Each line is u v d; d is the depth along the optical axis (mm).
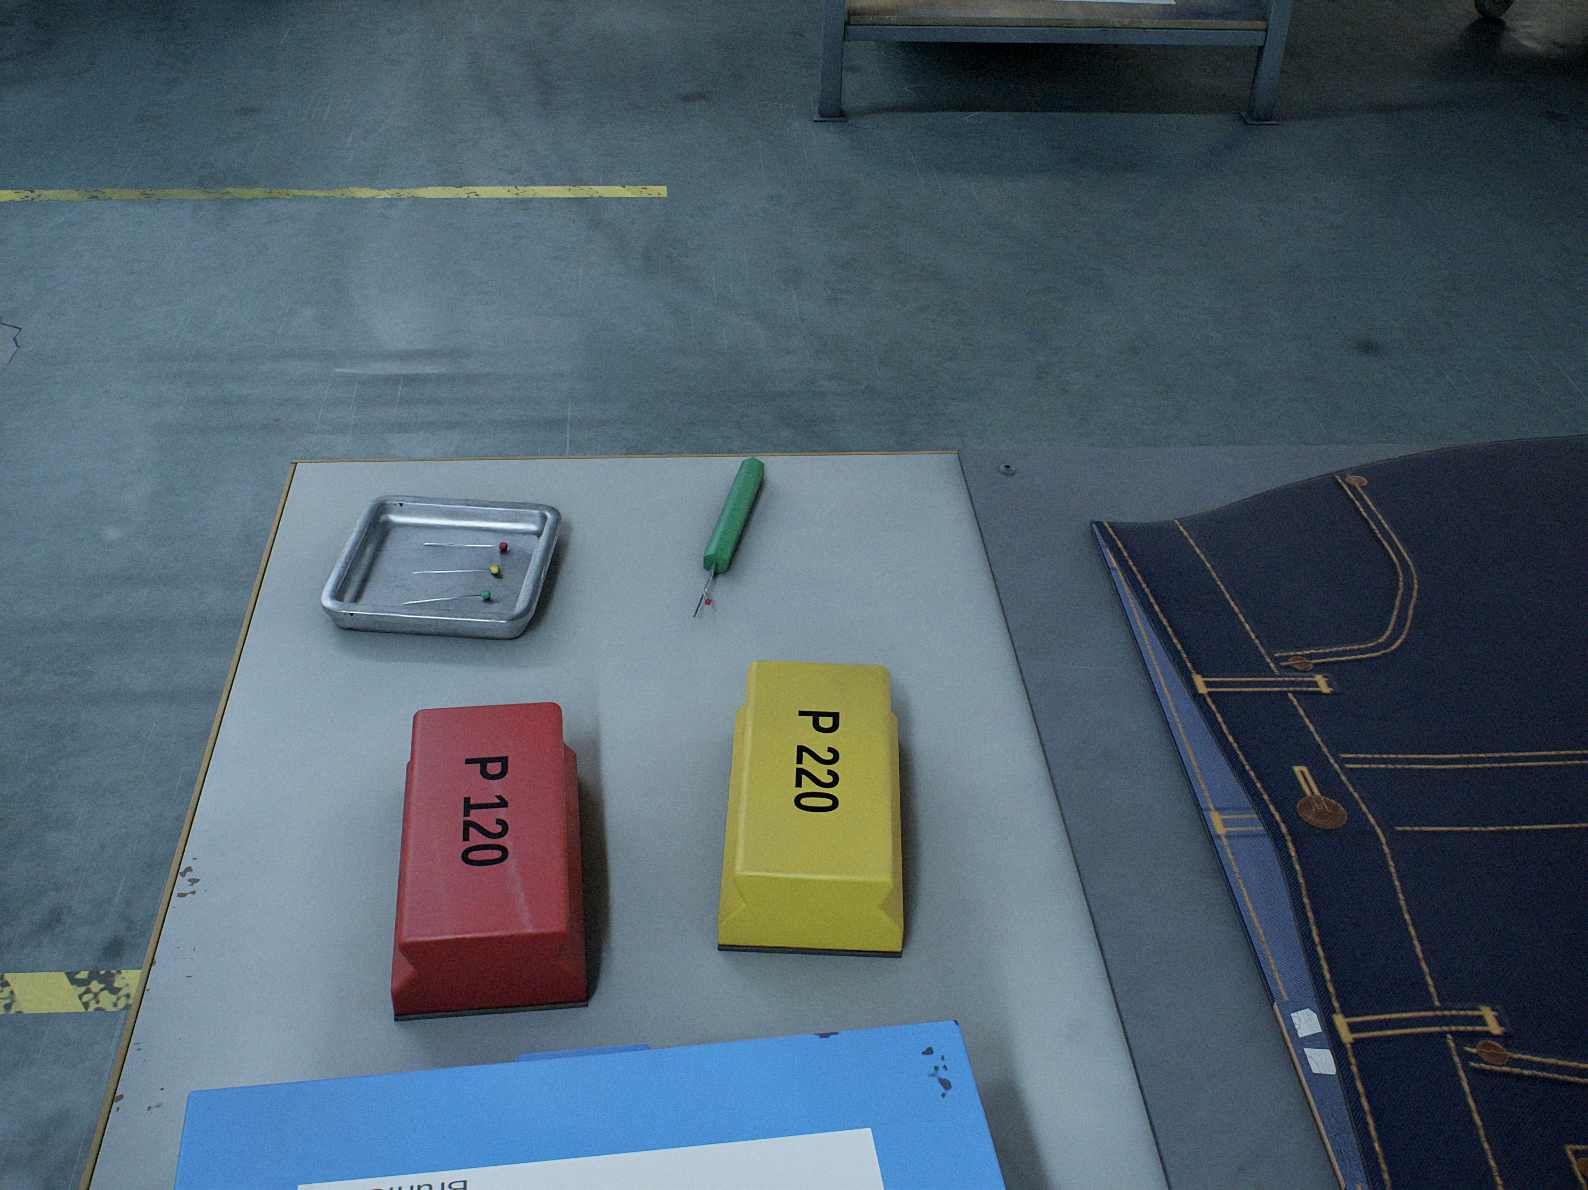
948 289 2790
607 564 747
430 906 533
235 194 3004
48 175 3051
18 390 2436
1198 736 655
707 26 3816
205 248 2827
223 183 3042
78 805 1762
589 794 630
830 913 559
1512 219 3108
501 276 2775
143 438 2342
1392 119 3500
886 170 3183
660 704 672
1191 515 787
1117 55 3754
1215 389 2552
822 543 765
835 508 789
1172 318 2735
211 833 606
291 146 3188
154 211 2939
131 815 1753
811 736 605
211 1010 543
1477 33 3986
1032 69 3660
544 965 536
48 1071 1492
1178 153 3303
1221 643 695
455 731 600
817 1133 435
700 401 2471
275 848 602
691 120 3353
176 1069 524
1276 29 3344
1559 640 710
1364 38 3919
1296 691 672
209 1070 524
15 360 2503
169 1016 540
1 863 1691
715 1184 422
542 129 3292
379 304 2683
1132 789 636
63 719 1869
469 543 749
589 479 801
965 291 2787
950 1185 425
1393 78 3704
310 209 2963
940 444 2397
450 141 3229
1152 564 739
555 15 3846
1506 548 764
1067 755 650
